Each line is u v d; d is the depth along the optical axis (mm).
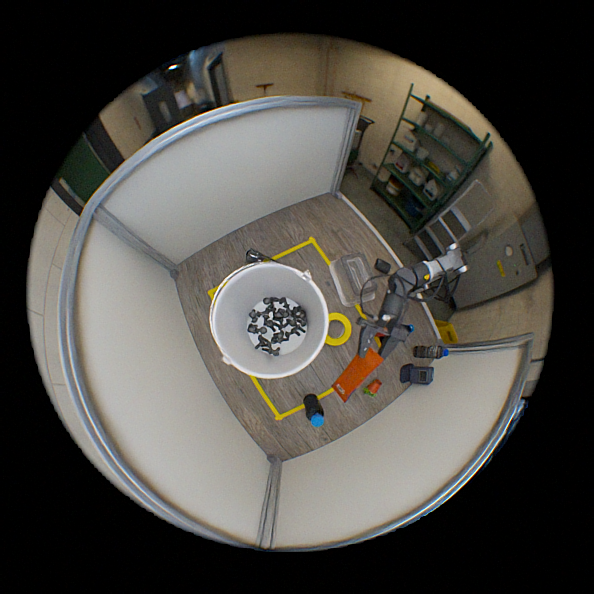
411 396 508
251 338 664
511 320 373
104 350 185
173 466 141
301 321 657
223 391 602
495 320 598
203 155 362
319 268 751
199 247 768
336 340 629
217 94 1419
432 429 252
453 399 290
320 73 816
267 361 523
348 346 656
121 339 260
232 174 503
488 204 604
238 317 581
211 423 404
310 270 748
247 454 412
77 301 136
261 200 719
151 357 349
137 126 544
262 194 686
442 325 963
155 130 1218
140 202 350
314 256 767
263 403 591
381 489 142
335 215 838
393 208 1862
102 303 229
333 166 690
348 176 2029
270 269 467
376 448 347
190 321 686
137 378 250
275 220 827
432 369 471
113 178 182
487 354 278
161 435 195
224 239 800
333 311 697
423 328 664
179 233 606
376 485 169
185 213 538
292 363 451
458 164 694
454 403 269
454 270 328
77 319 125
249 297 599
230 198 611
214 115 228
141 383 254
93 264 214
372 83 568
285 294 672
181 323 630
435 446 176
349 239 795
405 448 260
